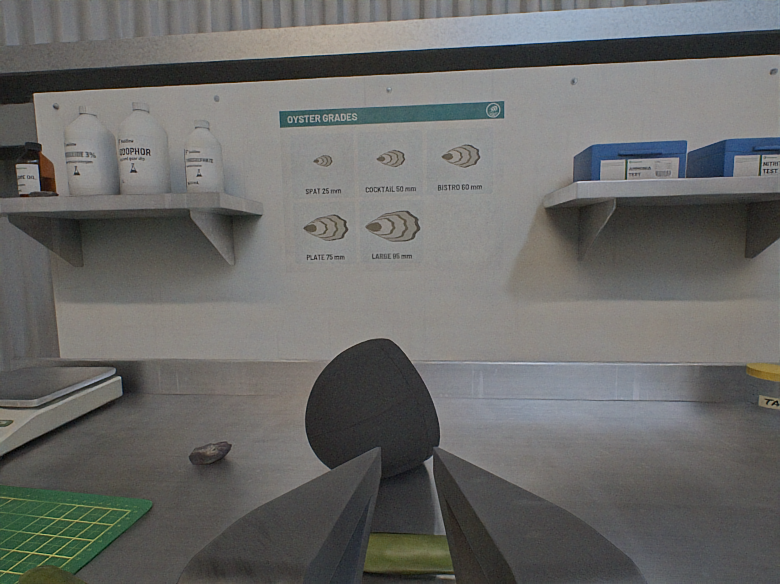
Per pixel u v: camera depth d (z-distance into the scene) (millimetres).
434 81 892
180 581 60
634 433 683
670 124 862
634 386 819
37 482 569
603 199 729
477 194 908
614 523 467
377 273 945
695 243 882
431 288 939
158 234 979
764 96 842
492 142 894
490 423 731
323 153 927
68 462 621
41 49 968
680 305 898
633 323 910
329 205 938
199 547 440
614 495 518
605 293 908
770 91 840
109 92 953
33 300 1200
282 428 725
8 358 1226
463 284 932
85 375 814
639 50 995
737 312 889
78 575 405
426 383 854
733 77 843
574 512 487
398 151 913
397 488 541
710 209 872
